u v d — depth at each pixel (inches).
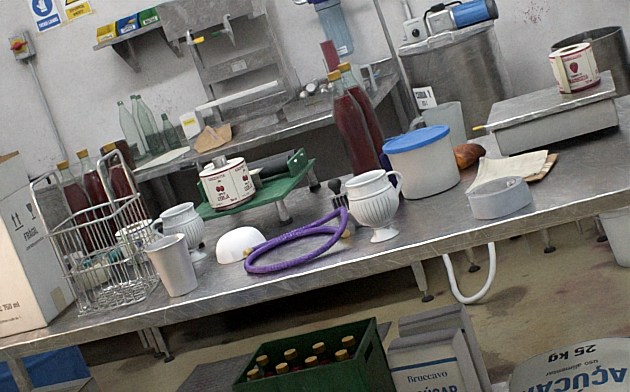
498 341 138.14
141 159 186.28
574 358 93.92
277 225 95.02
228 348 174.22
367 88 172.40
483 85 157.32
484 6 160.82
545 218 71.43
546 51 173.80
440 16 162.87
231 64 183.13
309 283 77.30
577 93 87.30
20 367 121.78
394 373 96.74
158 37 190.08
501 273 163.40
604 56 150.96
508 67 176.24
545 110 85.73
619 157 77.26
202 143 170.75
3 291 87.97
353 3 179.45
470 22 162.36
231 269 85.38
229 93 190.01
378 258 75.36
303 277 77.27
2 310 88.61
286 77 181.51
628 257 145.31
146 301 84.78
